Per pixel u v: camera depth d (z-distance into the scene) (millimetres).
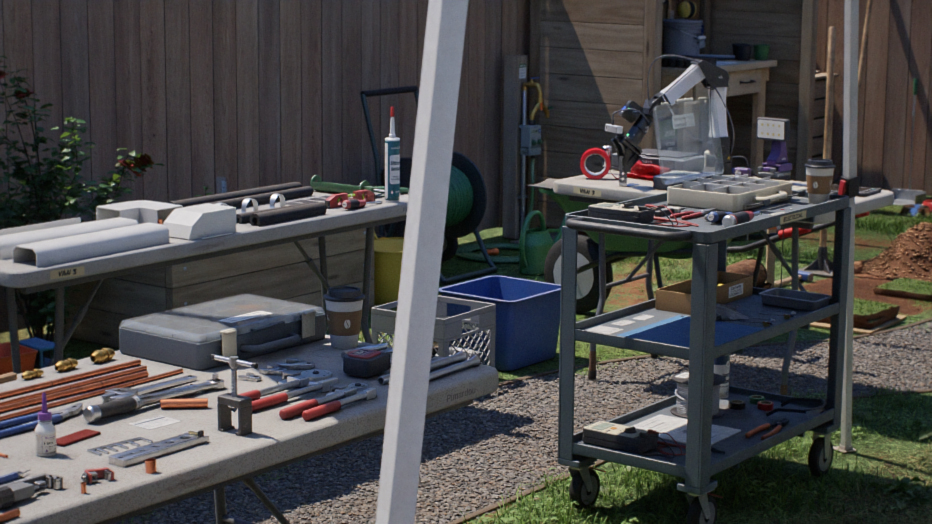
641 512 5227
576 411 6319
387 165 6058
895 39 11196
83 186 6664
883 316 7670
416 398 1860
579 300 7844
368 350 3775
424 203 1846
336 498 5326
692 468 4891
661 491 5421
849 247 5456
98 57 7453
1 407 3439
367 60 8816
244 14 8102
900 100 11233
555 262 7893
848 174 5479
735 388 5759
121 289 7101
